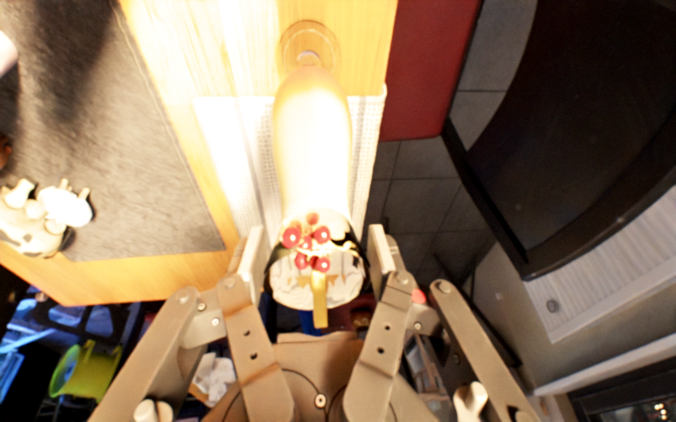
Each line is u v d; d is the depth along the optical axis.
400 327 0.101
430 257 2.226
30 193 0.406
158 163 0.391
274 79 0.330
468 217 1.902
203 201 0.451
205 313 0.116
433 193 1.696
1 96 0.309
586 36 0.424
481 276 2.206
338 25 0.297
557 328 1.426
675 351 1.031
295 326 2.865
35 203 0.356
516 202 0.596
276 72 0.325
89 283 0.591
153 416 0.083
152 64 0.306
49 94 0.313
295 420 0.081
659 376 1.115
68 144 0.358
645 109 0.377
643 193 0.393
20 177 0.385
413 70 0.648
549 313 1.473
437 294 0.121
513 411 0.084
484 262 2.164
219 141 0.378
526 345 1.761
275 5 0.279
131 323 2.524
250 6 0.278
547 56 0.502
